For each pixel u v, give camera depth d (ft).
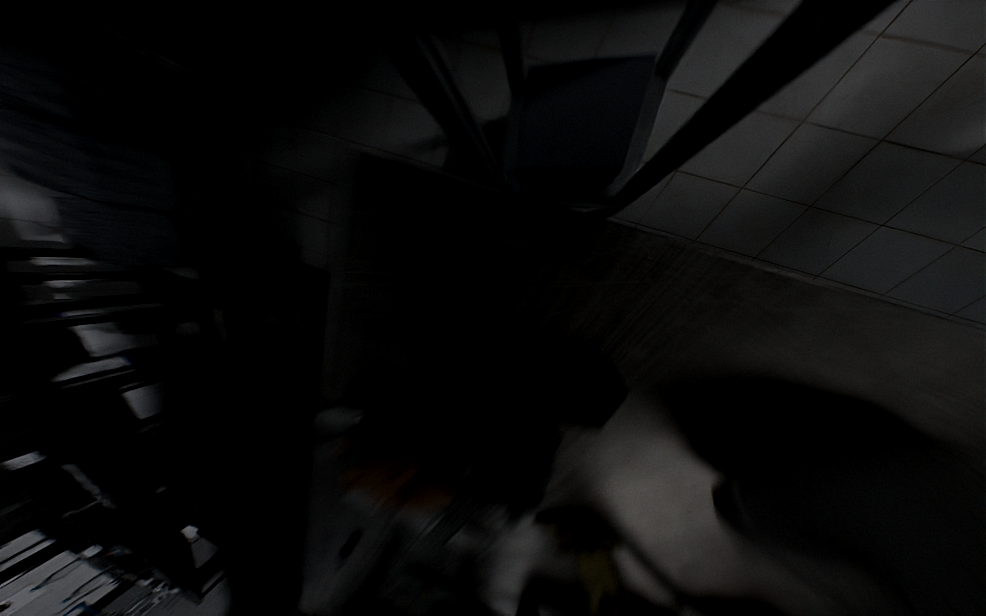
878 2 0.470
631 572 0.778
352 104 2.566
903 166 1.871
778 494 0.358
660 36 1.867
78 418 2.839
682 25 1.309
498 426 0.607
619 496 0.630
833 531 0.305
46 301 2.133
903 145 1.827
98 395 4.025
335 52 2.398
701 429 0.484
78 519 4.558
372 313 0.550
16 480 2.666
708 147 2.077
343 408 0.521
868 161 1.901
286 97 2.640
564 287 0.422
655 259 0.370
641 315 0.412
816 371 0.387
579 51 2.004
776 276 0.344
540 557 0.875
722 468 0.514
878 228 2.055
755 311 0.370
